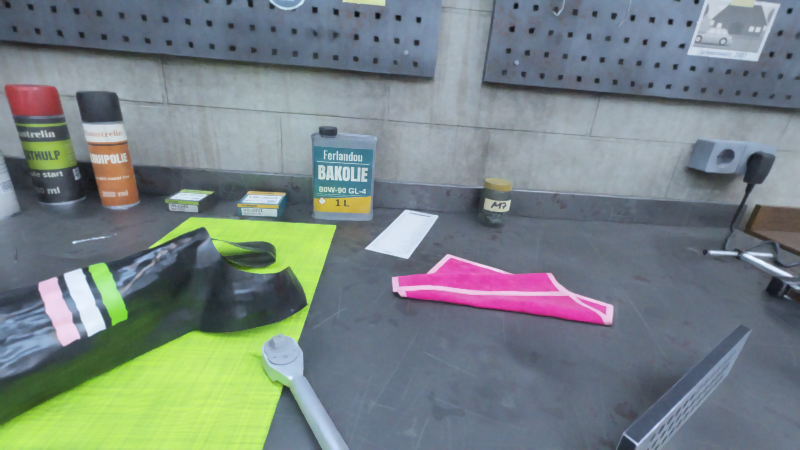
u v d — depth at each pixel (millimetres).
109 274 316
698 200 819
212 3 647
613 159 809
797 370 400
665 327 456
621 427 313
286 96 729
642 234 758
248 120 743
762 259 685
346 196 684
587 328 441
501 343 403
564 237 708
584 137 788
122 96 715
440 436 292
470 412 315
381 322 420
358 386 332
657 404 263
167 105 725
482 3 683
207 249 378
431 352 381
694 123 787
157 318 347
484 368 365
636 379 368
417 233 668
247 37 669
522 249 640
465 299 464
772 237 806
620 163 814
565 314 449
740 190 852
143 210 667
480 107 754
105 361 312
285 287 394
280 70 711
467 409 318
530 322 443
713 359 314
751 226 840
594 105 763
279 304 384
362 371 349
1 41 671
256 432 281
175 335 362
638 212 813
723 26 698
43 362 273
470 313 451
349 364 356
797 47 719
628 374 374
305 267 519
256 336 380
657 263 631
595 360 389
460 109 754
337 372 345
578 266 596
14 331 268
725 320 482
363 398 320
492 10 687
